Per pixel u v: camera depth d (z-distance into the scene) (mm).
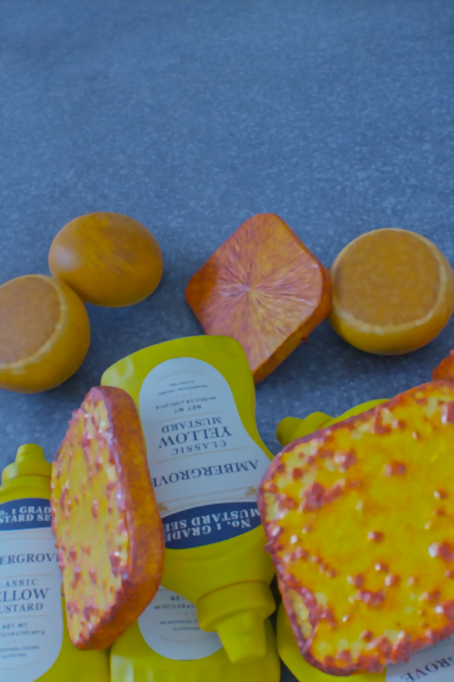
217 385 358
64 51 954
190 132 729
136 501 280
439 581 245
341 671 245
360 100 725
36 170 729
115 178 690
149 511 281
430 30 826
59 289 480
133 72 860
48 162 736
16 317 472
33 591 345
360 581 257
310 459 291
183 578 292
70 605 325
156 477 324
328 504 278
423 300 426
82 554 318
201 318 514
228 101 765
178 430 339
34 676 311
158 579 272
